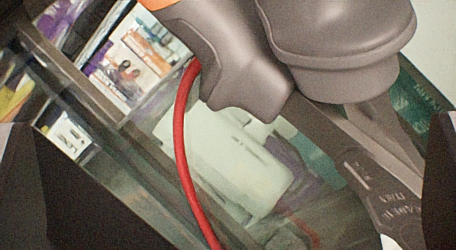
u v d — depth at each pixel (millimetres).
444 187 125
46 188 338
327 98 189
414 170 205
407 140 204
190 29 203
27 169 131
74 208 338
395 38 175
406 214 211
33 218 134
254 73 202
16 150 125
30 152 133
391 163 205
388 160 205
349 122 207
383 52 175
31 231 132
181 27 204
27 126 132
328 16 177
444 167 125
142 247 338
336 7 177
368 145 205
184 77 255
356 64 176
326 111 206
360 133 206
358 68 180
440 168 128
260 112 209
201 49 206
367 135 207
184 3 200
